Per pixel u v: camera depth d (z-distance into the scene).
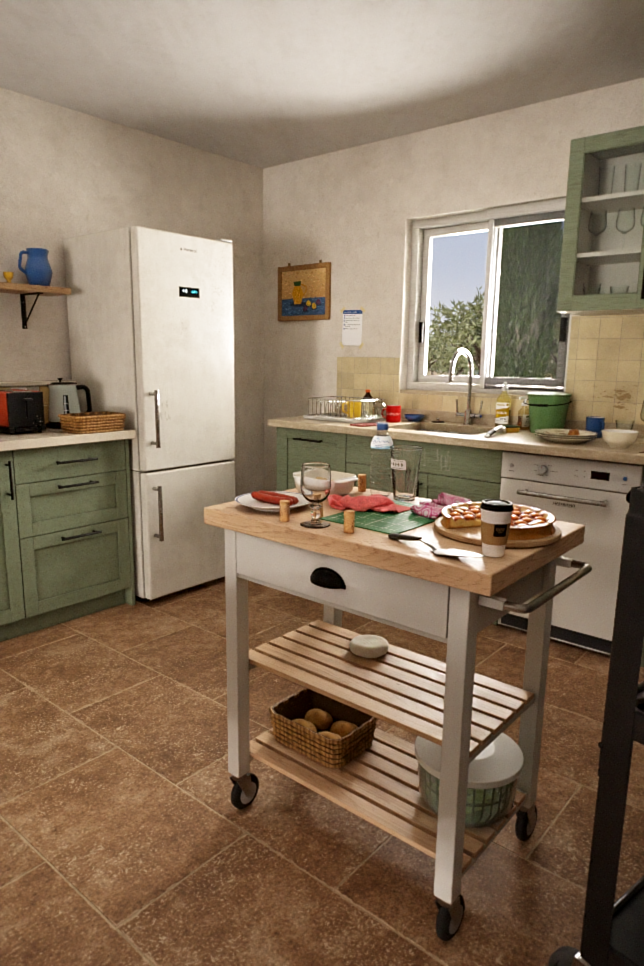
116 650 2.902
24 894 1.587
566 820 1.865
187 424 3.410
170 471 3.371
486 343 3.646
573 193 2.884
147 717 2.369
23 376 3.411
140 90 3.158
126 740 2.226
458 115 3.433
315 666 1.766
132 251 3.072
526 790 1.723
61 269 3.487
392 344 3.988
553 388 3.444
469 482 3.141
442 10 2.400
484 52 2.724
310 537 1.501
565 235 2.930
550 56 2.753
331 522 1.587
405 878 1.650
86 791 1.964
